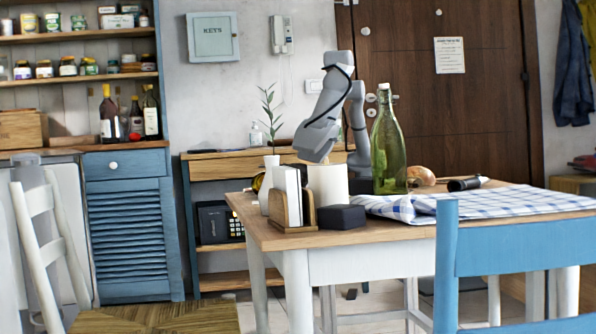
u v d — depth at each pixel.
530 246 0.890
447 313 0.902
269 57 3.605
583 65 3.702
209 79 3.571
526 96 3.840
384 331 2.862
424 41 3.718
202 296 3.574
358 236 1.323
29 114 3.191
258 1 3.567
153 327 1.711
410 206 1.368
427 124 3.767
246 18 3.567
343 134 3.704
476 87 3.788
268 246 1.299
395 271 1.381
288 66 3.624
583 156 3.770
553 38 3.829
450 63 3.751
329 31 3.637
